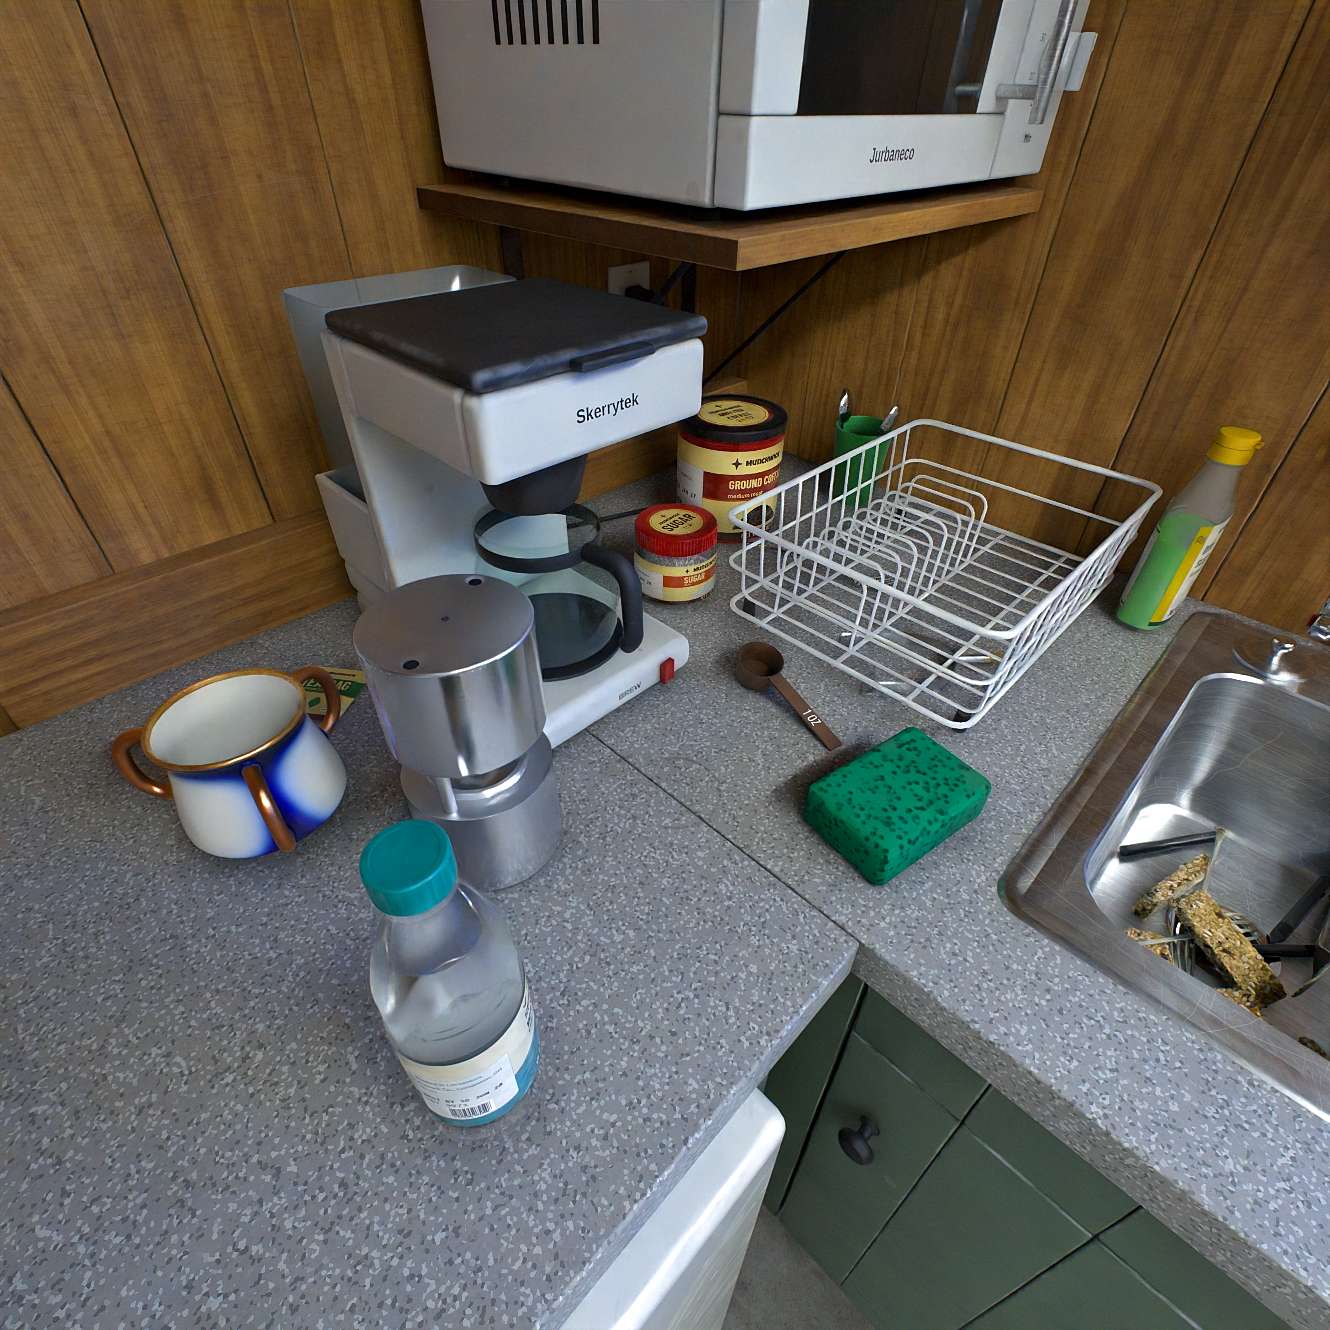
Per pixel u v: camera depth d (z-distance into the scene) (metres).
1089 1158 0.400
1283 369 0.659
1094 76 0.662
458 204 0.632
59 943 0.455
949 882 0.499
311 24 0.562
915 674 0.679
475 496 0.627
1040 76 0.563
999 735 0.615
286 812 0.484
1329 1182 0.364
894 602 0.775
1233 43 0.593
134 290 0.558
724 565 0.832
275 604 0.716
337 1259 0.334
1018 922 0.476
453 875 0.270
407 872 0.256
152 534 0.642
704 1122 0.381
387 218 0.663
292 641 0.706
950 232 0.805
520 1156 0.367
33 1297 0.323
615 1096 0.390
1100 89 0.668
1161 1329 0.485
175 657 0.671
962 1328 0.707
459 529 0.631
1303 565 0.713
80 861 0.503
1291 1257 0.340
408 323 0.453
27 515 0.574
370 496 0.561
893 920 0.475
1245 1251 0.349
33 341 0.530
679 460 0.849
